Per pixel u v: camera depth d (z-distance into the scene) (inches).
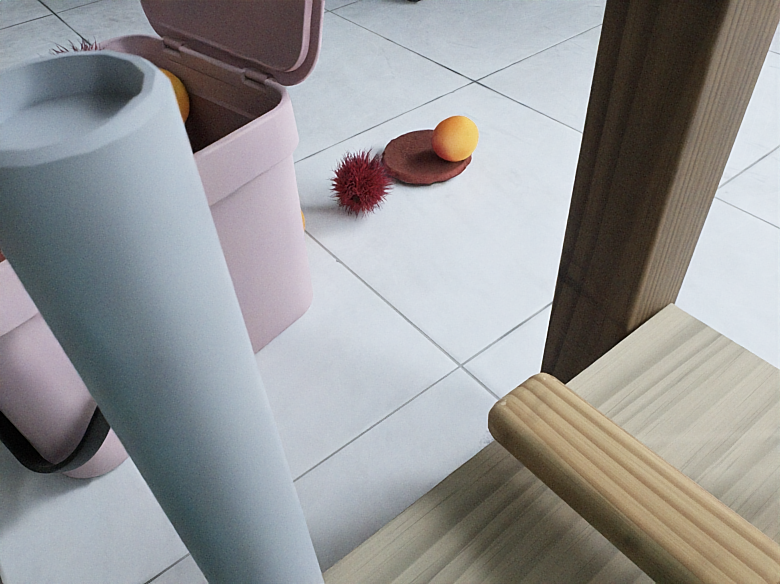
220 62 18.31
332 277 22.77
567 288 12.82
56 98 2.64
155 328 2.68
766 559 7.57
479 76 32.89
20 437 17.23
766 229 23.37
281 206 18.00
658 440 10.36
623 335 12.21
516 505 9.70
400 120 30.20
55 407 15.07
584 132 10.62
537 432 9.07
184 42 19.34
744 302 20.90
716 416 10.62
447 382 19.24
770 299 20.93
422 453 17.58
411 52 35.30
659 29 8.72
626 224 10.82
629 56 9.28
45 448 16.17
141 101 2.25
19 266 2.45
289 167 17.68
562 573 8.96
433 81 32.77
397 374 19.55
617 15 9.12
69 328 2.62
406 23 38.11
